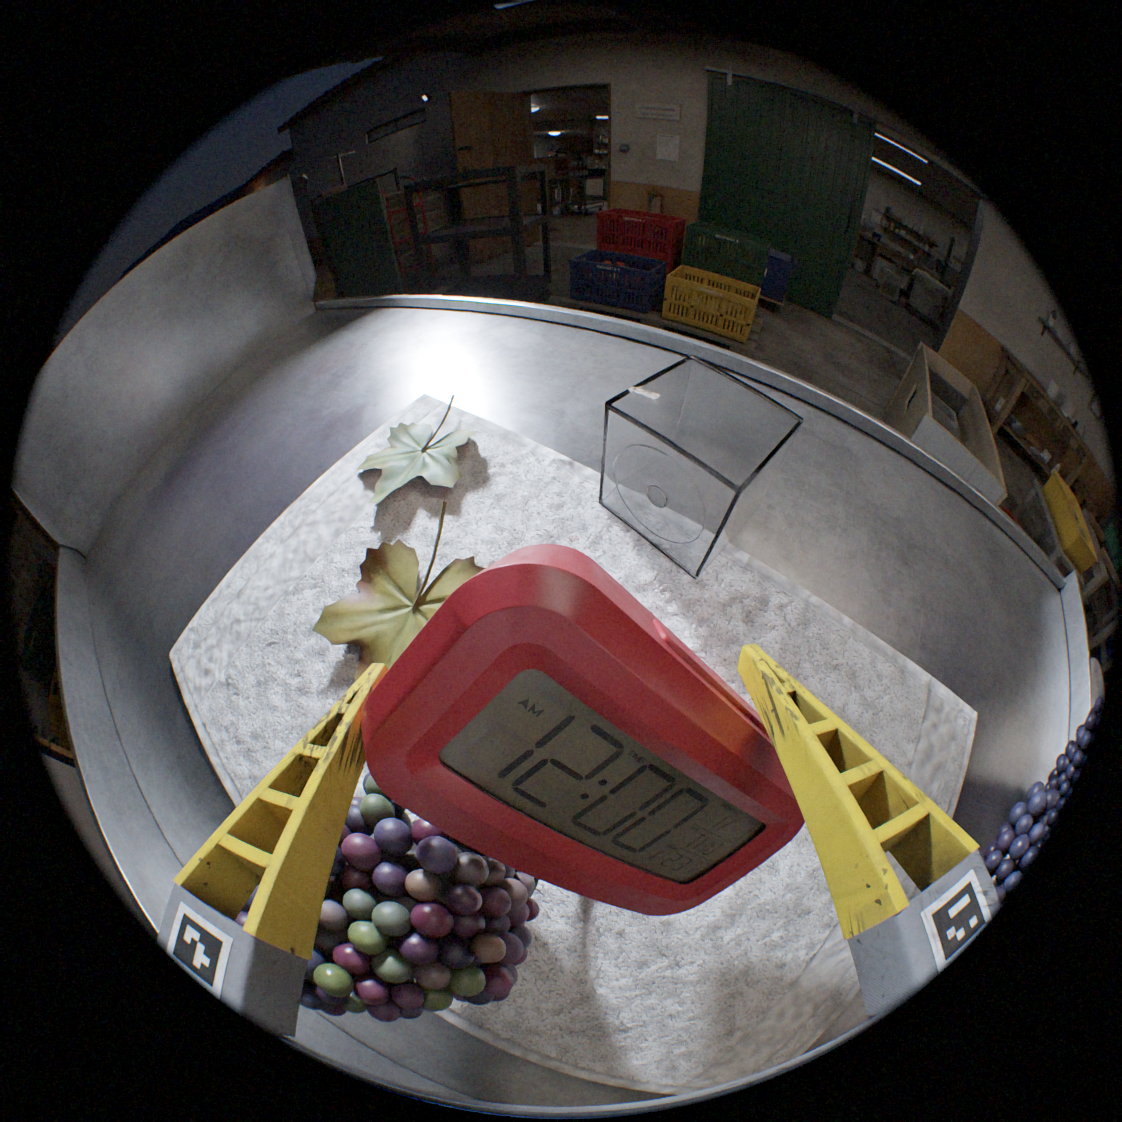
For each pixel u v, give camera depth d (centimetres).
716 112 135.1
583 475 25.2
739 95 108.2
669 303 180.0
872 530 23.2
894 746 14.9
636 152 206.7
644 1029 7.9
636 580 21.2
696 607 20.2
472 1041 7.4
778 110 105.2
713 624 19.7
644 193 243.9
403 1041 6.6
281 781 5.8
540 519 23.5
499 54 117.1
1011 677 15.2
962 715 14.7
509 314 39.9
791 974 8.5
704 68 92.9
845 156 111.3
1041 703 12.7
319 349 41.0
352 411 31.6
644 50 92.6
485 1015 8.6
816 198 164.7
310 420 31.7
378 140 236.6
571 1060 6.5
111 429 24.7
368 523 23.8
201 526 25.5
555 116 404.4
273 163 244.7
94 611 20.4
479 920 7.8
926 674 16.7
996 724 13.7
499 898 8.6
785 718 7.3
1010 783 10.5
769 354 199.0
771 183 175.9
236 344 41.1
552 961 10.9
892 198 285.6
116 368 21.2
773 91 88.0
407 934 6.6
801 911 10.9
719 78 98.4
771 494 24.9
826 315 250.9
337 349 39.9
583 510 23.7
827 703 16.8
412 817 14.8
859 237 414.9
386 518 24.0
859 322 262.2
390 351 37.5
